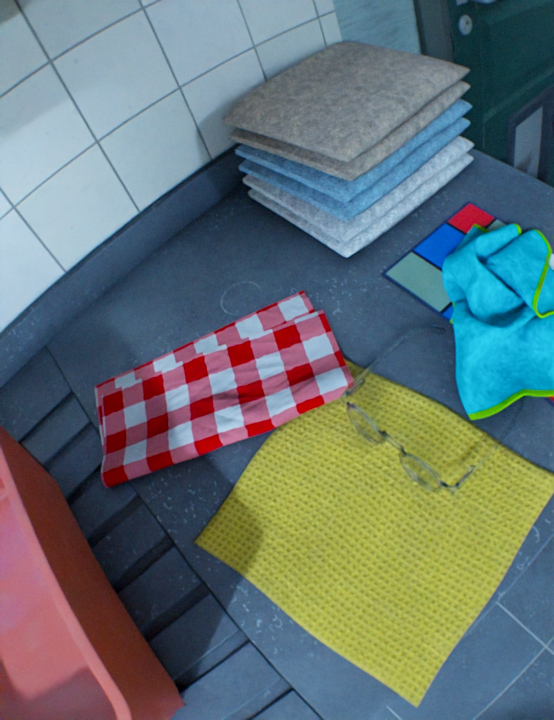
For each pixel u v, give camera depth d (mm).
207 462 489
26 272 580
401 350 495
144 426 529
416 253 553
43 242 573
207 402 517
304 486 448
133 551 458
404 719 968
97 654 266
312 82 528
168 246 684
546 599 1024
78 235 602
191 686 370
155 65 517
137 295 647
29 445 566
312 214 570
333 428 471
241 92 621
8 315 596
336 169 477
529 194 560
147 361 581
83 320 654
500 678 951
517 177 581
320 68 549
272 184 591
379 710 321
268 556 421
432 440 436
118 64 486
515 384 423
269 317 562
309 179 522
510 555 359
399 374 482
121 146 563
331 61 557
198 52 539
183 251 668
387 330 512
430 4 691
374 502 422
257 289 592
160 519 469
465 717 921
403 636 351
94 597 365
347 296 550
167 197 650
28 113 455
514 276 456
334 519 424
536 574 1071
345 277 565
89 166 552
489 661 988
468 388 433
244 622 394
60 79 456
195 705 359
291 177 545
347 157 444
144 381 563
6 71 403
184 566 437
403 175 531
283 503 445
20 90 430
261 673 365
